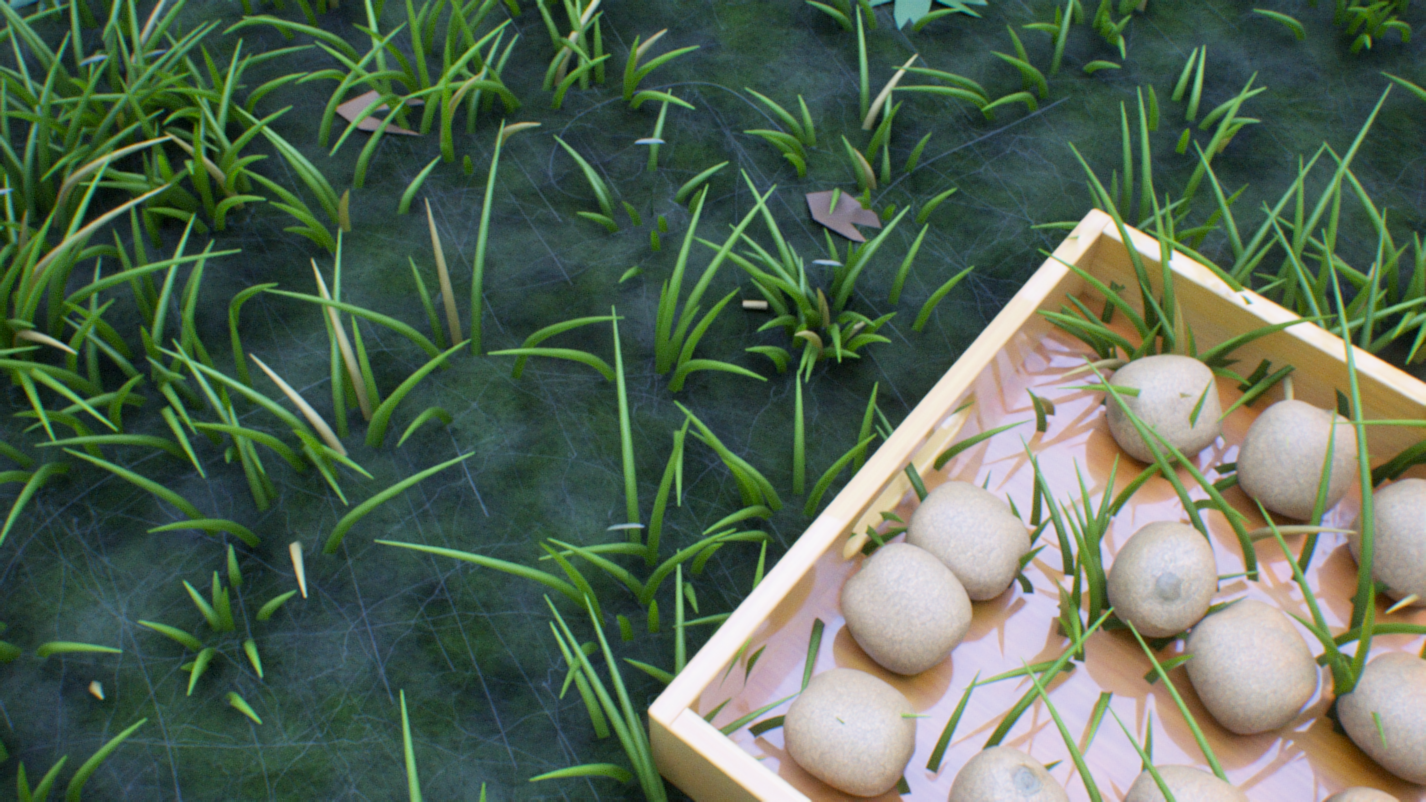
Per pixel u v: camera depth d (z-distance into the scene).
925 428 0.619
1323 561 0.635
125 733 0.546
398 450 0.667
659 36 0.804
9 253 0.702
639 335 0.710
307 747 0.583
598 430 0.677
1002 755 0.532
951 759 0.579
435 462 0.664
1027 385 0.689
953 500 0.605
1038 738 0.585
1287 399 0.645
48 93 0.706
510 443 0.671
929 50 0.839
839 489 0.661
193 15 0.842
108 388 0.685
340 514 0.647
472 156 0.780
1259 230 0.692
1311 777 0.577
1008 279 0.738
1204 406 0.641
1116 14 0.861
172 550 0.634
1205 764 0.580
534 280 0.730
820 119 0.804
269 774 0.576
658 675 0.578
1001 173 0.782
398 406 0.682
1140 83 0.826
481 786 0.575
